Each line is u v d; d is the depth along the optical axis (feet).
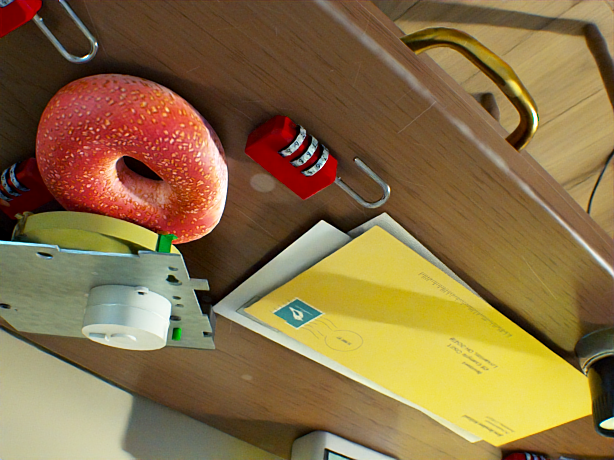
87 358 1.488
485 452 1.671
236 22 0.811
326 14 0.792
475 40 1.037
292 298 1.197
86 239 1.000
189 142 0.878
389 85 0.862
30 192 1.017
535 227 1.033
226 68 0.865
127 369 1.505
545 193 1.012
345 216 1.056
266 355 1.394
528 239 1.055
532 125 1.137
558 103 3.923
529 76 3.804
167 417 1.680
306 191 0.960
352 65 0.844
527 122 1.134
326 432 1.634
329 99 0.888
